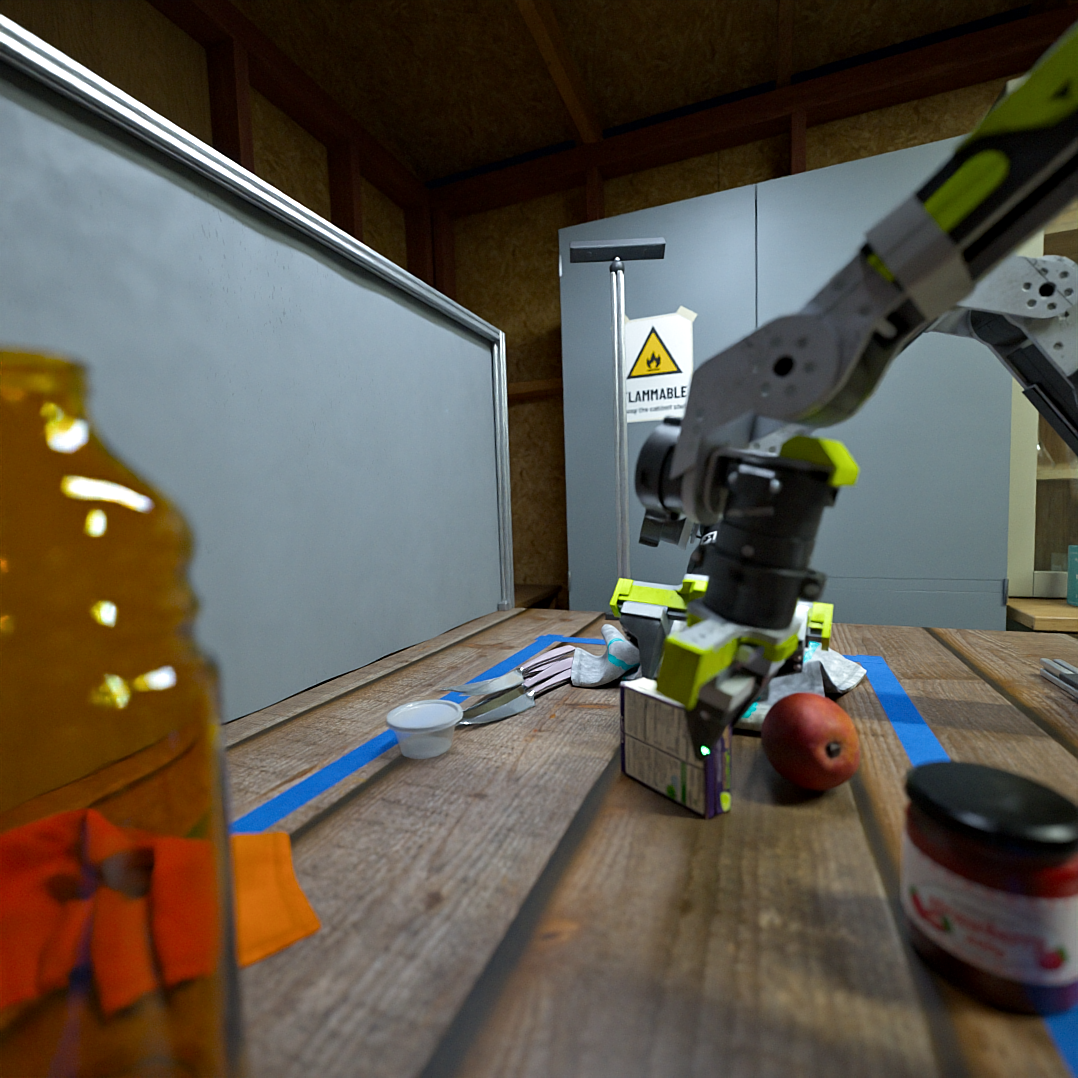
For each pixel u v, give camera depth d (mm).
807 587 313
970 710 533
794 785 404
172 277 511
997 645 754
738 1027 220
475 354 1046
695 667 276
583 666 672
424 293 849
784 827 353
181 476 520
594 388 1327
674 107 1724
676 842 341
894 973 243
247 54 1274
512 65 1634
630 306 1280
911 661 695
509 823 367
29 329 414
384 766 455
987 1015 222
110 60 1072
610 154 1716
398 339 826
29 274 414
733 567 320
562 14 1493
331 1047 217
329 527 696
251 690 587
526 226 1929
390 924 281
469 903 294
